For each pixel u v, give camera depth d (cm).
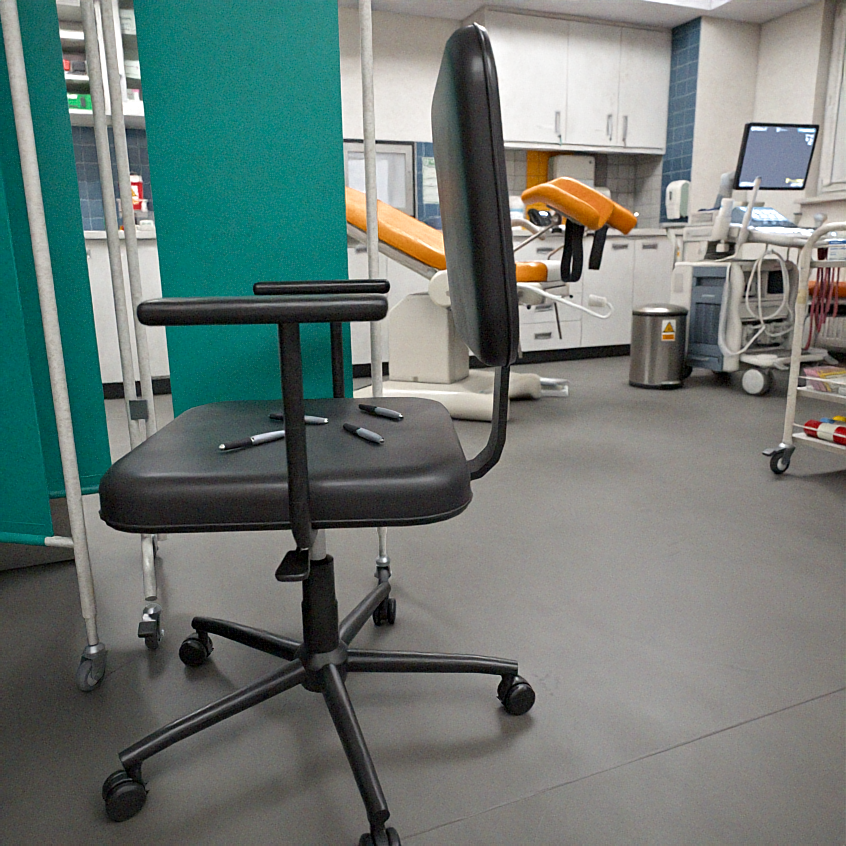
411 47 451.7
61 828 89.4
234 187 133.8
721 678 118.2
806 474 225.6
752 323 371.8
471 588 152.2
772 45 471.5
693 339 379.8
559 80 459.5
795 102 459.8
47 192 129.0
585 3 433.6
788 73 462.4
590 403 340.8
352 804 92.4
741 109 486.1
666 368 369.3
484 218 73.7
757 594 147.1
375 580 156.9
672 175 497.4
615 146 486.7
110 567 166.4
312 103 130.9
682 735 104.4
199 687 118.6
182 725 94.1
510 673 108.3
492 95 71.0
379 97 450.3
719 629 133.7
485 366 460.4
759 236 335.3
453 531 184.2
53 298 105.6
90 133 393.4
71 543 114.1
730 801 91.7
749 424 292.9
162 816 91.0
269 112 131.0
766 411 316.2
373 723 108.5
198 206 134.3
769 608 141.2
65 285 133.1
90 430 139.9
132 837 87.8
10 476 114.7
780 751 100.7
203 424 102.1
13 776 98.7
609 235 466.6
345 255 137.3
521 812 90.5
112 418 328.3
